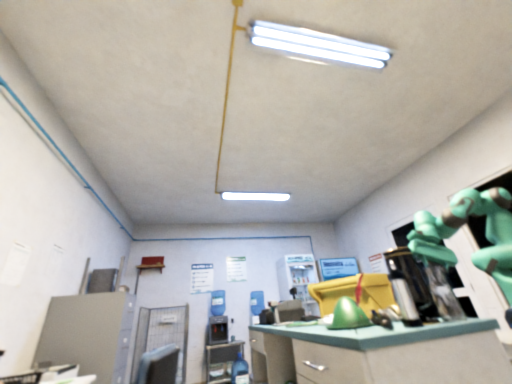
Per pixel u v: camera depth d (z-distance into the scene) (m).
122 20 1.587
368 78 2.179
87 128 2.400
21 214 1.783
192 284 4.444
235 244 5.001
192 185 3.602
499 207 1.242
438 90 2.384
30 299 1.901
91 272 2.940
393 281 0.928
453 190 3.018
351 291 2.772
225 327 3.978
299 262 4.447
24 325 1.843
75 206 2.532
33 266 1.925
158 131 2.529
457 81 2.305
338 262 4.625
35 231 1.937
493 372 0.788
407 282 0.953
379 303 2.593
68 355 2.001
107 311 2.205
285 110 2.432
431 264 3.290
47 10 1.500
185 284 4.419
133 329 3.920
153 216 4.495
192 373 3.827
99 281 2.830
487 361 0.801
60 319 2.099
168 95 2.142
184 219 4.769
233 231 5.127
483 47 2.009
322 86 2.210
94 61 1.810
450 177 3.059
